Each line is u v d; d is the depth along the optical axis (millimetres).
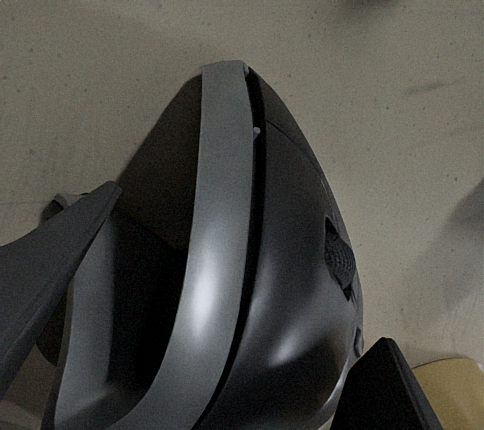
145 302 91
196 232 67
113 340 78
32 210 105
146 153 103
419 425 73
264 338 66
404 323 166
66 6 81
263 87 90
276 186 75
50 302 58
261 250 69
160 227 116
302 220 76
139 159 104
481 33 103
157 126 100
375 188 124
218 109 80
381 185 124
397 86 107
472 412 165
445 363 185
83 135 97
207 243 67
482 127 120
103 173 104
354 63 101
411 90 109
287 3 90
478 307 172
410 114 113
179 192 111
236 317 66
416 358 183
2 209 103
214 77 87
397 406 79
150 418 61
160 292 98
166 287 101
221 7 88
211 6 87
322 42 97
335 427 90
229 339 65
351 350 103
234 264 67
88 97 93
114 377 75
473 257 153
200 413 63
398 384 82
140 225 110
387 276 147
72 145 98
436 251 146
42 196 103
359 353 109
